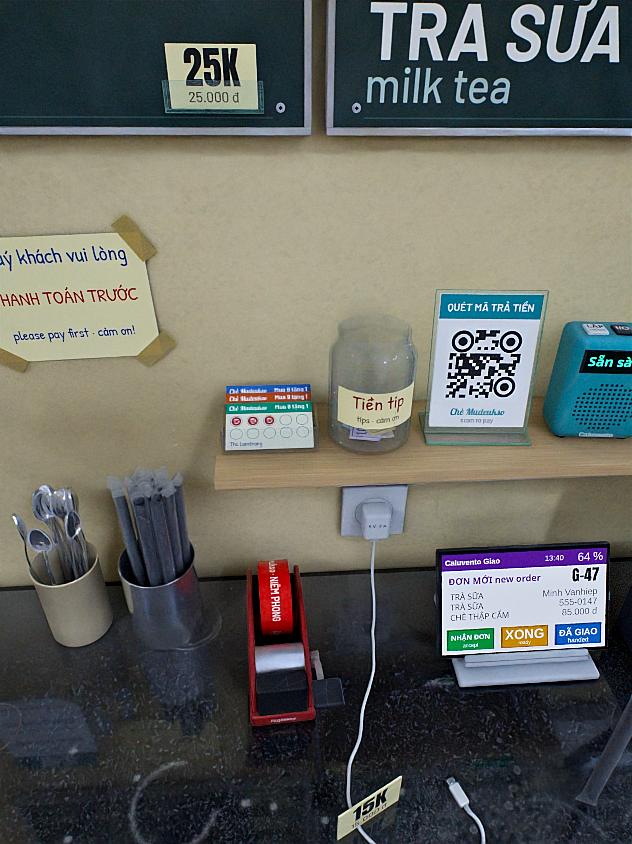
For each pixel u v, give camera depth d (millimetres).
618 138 564
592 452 624
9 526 772
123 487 750
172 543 695
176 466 738
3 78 486
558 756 643
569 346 597
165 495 656
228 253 597
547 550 714
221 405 694
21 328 620
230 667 727
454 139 554
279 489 770
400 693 701
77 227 572
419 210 587
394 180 570
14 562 807
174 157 545
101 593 738
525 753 645
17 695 693
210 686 706
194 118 512
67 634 732
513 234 607
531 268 629
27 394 668
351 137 546
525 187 582
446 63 503
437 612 714
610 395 607
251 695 639
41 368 651
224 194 566
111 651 743
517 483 795
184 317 631
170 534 688
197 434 714
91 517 773
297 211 579
